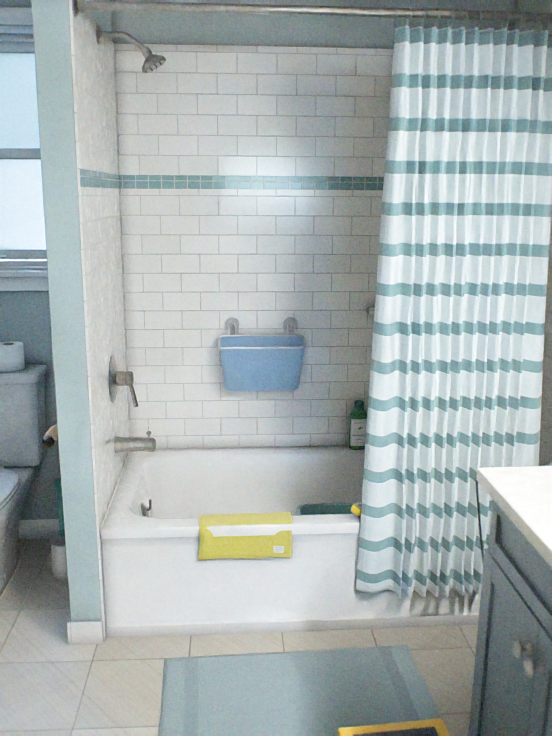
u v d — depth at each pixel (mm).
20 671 2242
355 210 2895
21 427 2800
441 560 2416
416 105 2068
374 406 2280
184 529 2346
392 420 2309
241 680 2206
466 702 2119
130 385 2603
